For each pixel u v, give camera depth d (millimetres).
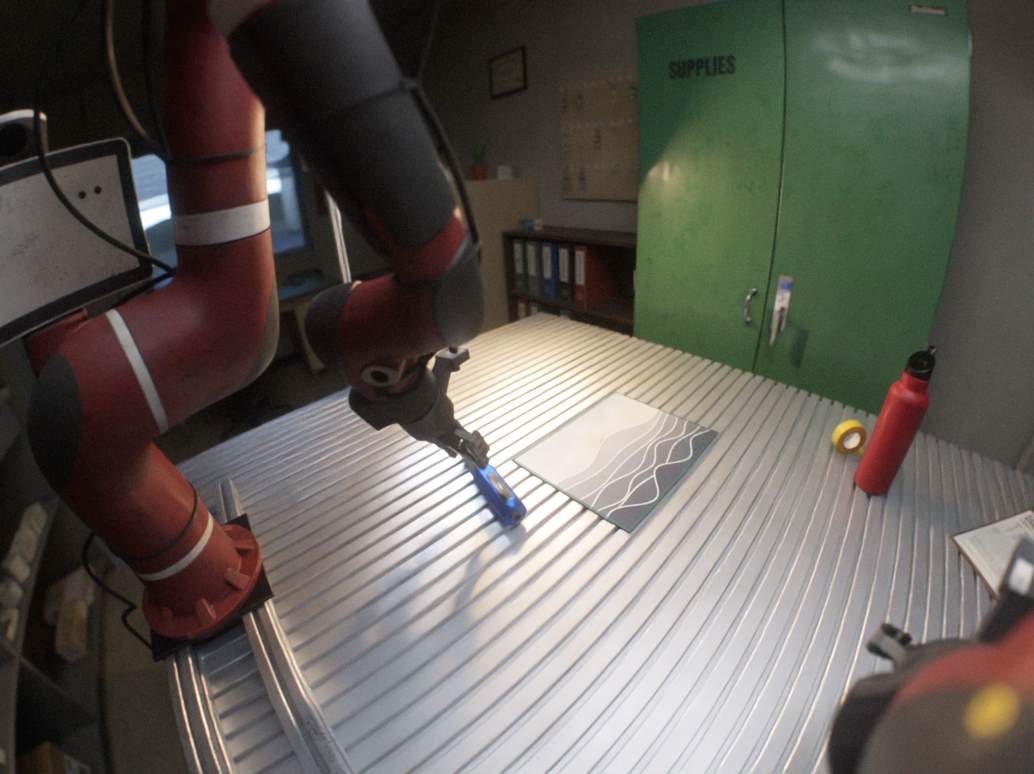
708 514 576
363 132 198
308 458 742
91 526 246
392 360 375
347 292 350
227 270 307
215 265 297
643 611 442
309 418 874
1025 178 587
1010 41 429
